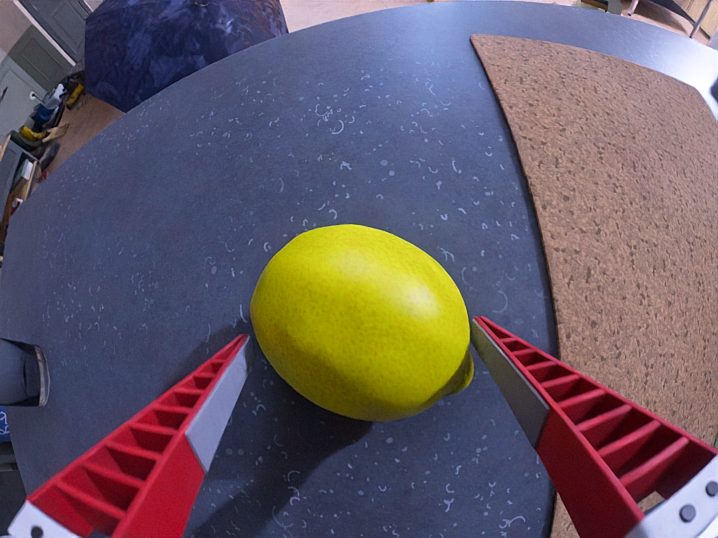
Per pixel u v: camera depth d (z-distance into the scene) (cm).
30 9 86.6
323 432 15.7
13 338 21.4
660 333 13.6
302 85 22.0
